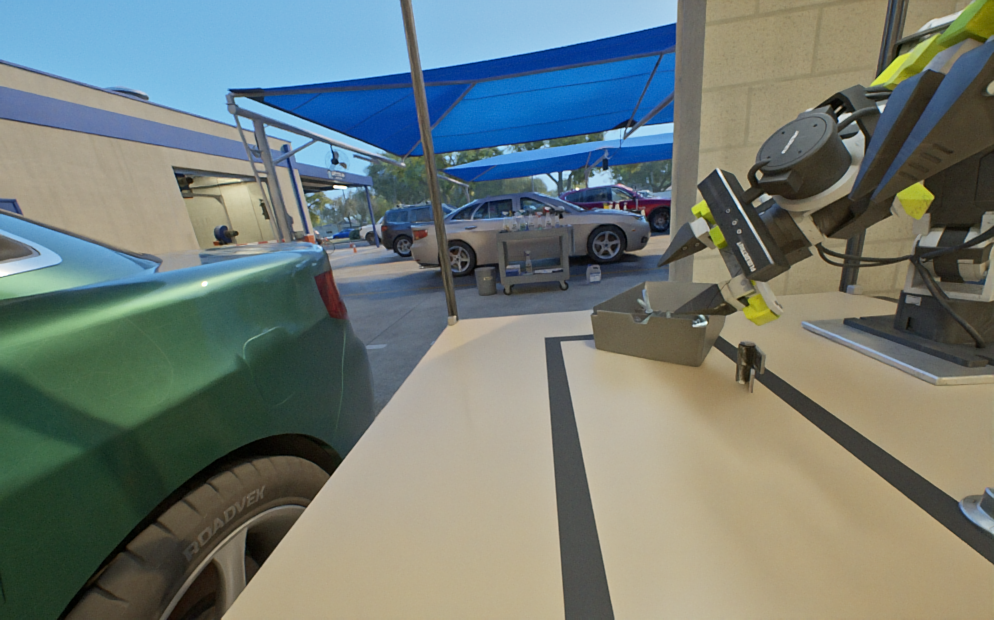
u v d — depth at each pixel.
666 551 0.257
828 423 0.373
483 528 0.292
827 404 0.404
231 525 0.626
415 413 0.481
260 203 12.033
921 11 1.167
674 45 6.054
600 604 0.227
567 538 0.275
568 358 0.603
